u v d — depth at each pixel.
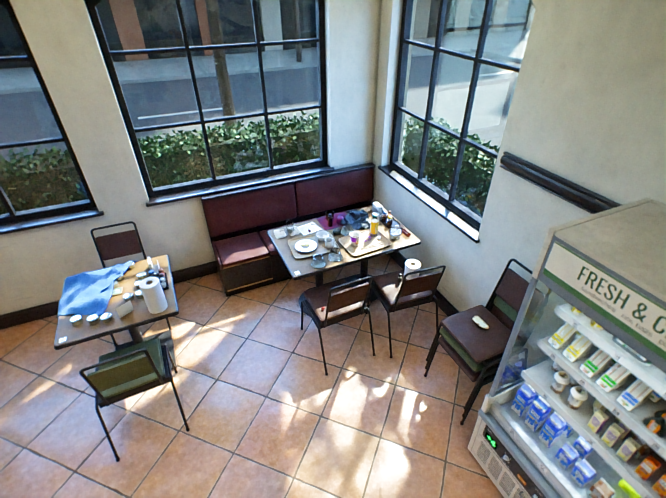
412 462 2.638
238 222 3.962
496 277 3.020
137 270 3.150
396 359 3.318
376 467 2.612
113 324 2.679
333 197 4.307
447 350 2.820
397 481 2.543
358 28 3.552
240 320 3.685
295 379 3.160
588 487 2.057
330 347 3.422
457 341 2.665
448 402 2.995
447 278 3.612
